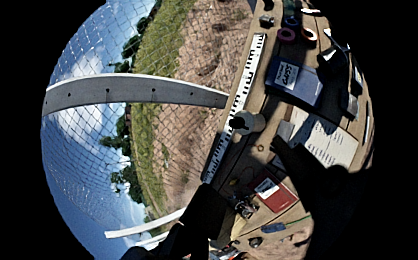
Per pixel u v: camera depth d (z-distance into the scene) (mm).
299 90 198
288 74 210
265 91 301
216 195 76
